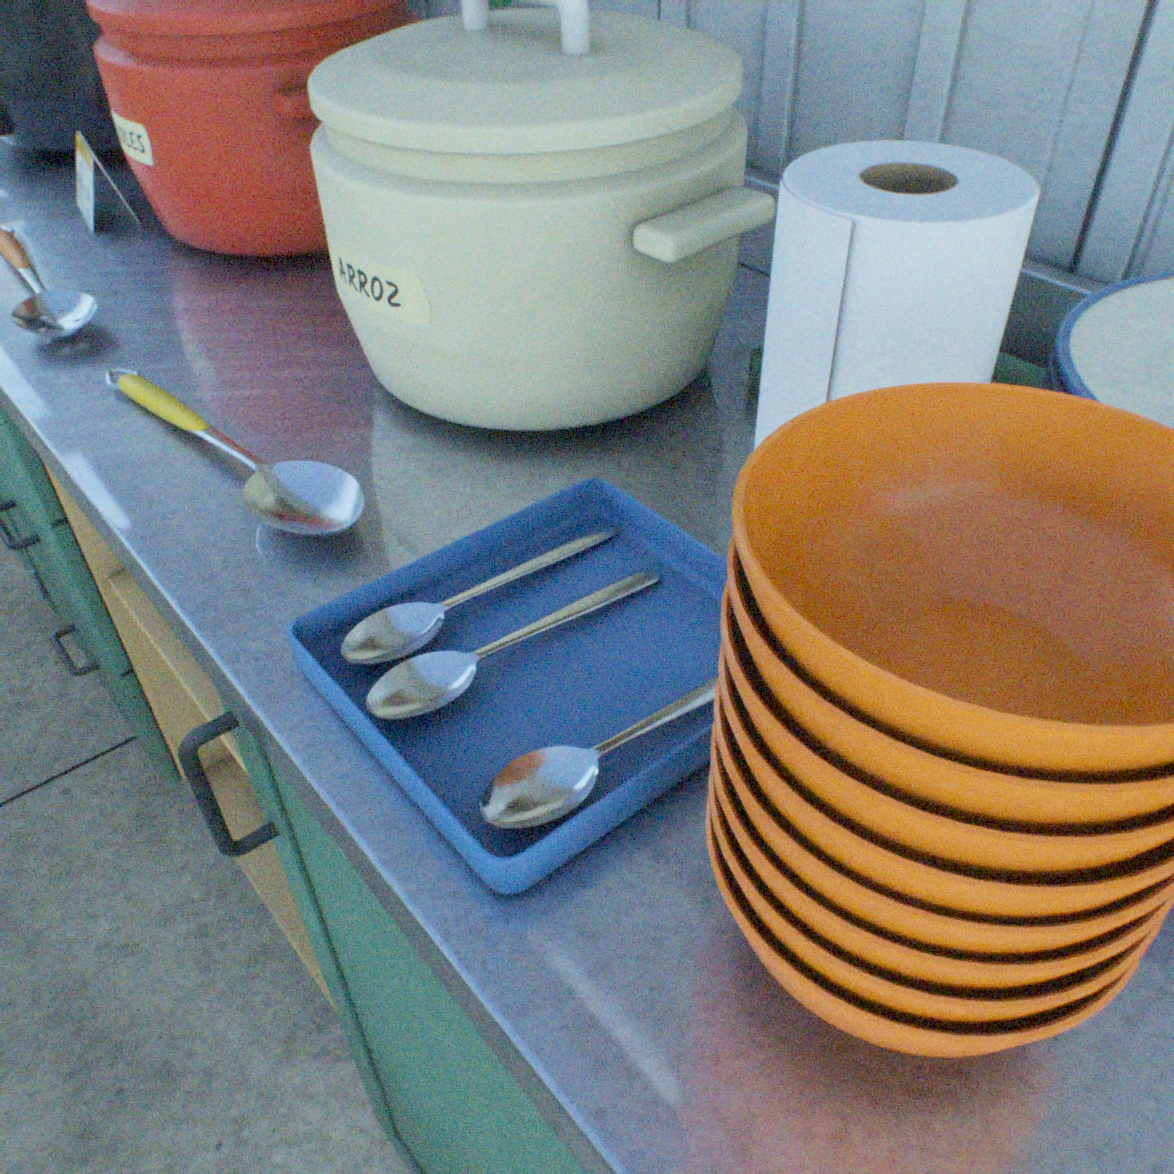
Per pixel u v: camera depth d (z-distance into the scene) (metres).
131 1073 1.286
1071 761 0.239
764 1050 0.385
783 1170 0.353
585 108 0.580
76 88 1.140
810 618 0.331
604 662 0.543
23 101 1.153
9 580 2.053
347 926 0.725
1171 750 0.235
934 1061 0.381
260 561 0.622
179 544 0.637
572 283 0.624
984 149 0.748
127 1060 1.299
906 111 0.784
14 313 0.863
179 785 1.640
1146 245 0.690
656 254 0.602
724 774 0.361
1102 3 0.647
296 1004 1.351
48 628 1.939
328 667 0.545
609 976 0.410
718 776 0.350
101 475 0.699
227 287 0.934
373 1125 1.231
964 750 0.248
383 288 0.656
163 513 0.663
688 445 0.710
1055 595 0.344
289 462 0.674
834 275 0.443
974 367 0.470
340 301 0.905
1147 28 0.638
